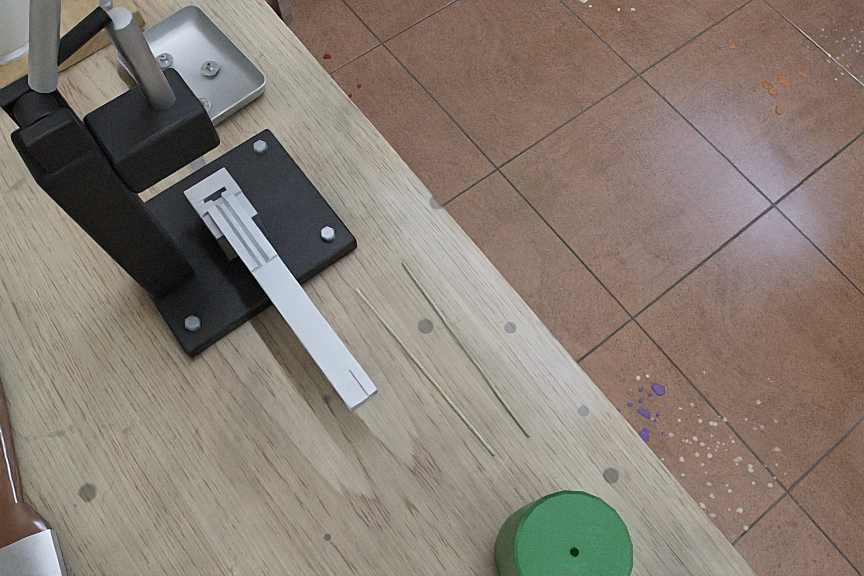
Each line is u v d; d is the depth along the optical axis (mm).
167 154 361
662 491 442
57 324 476
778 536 1286
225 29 573
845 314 1454
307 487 439
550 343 478
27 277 488
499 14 1733
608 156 1585
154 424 452
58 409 454
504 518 435
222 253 482
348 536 429
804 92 1666
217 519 431
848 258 1503
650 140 1604
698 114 1634
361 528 431
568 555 334
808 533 1289
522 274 1474
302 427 453
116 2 559
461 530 432
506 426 456
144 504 433
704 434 1355
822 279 1483
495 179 1557
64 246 497
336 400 460
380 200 516
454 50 1688
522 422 457
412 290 490
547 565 332
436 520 434
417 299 488
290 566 422
